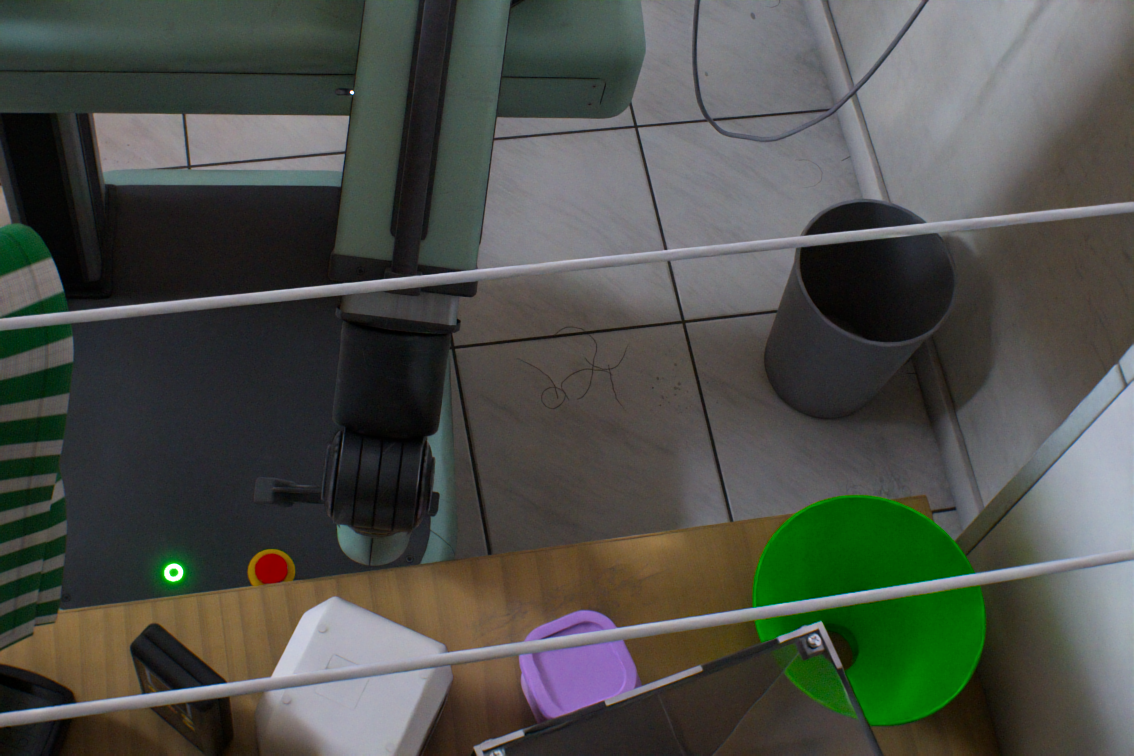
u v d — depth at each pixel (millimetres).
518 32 1182
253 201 2053
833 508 1164
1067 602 1085
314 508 1885
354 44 1165
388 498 1104
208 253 2013
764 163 2490
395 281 518
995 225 556
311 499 1248
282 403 1938
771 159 2495
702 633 1211
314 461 1911
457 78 1075
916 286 2229
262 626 1173
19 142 1707
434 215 1080
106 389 1918
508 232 2383
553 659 1123
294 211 2054
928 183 2289
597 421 2267
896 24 2337
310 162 2394
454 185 1080
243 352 1961
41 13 1140
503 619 1198
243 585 1835
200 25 1152
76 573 1817
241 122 2410
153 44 1146
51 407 563
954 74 2180
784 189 2474
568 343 2315
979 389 2199
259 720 1063
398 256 1053
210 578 1834
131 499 1863
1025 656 1149
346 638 1083
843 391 2218
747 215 2445
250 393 1939
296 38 1159
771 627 1135
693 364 2325
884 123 2411
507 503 2198
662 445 2263
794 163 2497
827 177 2493
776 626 1145
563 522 2196
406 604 1194
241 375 1947
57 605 698
